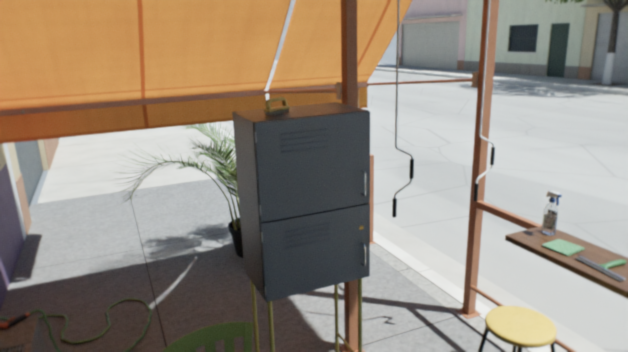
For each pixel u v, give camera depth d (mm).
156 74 3553
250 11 3306
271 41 3611
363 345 3301
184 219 5722
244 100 4082
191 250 4875
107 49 3201
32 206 6350
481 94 3155
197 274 4374
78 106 3565
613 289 2130
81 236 5314
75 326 3625
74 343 3403
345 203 2442
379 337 3383
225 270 4433
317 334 3440
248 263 2621
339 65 4143
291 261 2400
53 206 6325
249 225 2481
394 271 4314
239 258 4665
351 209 2465
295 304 3834
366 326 3515
